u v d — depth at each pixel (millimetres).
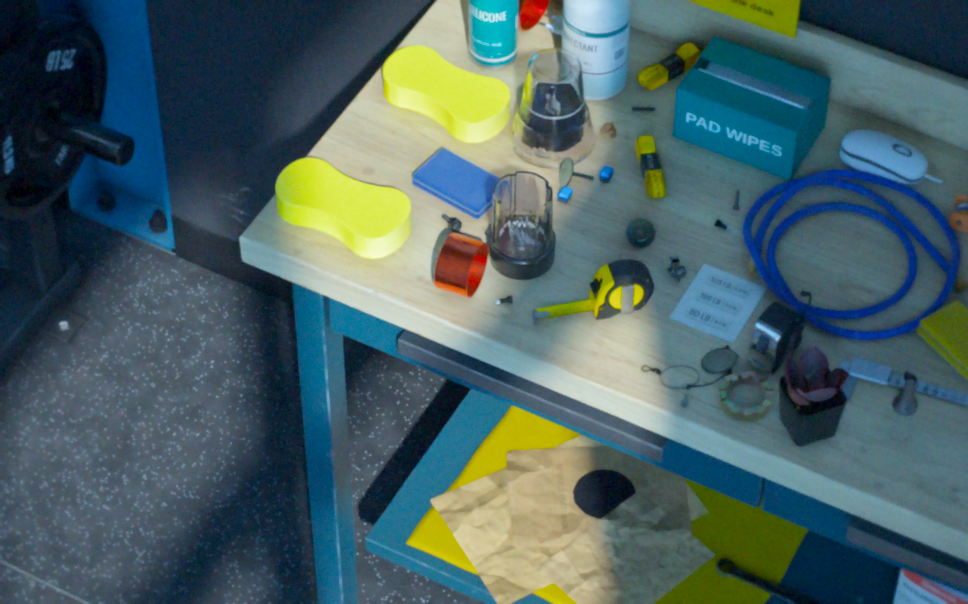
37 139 3902
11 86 3770
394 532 3705
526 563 3665
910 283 3062
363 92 3298
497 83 3257
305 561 3903
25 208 3944
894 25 3180
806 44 3244
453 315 3039
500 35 3281
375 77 3317
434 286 3070
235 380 4147
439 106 3236
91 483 4003
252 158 4040
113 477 4012
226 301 4263
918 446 2905
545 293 3063
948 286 3042
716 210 3157
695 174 3199
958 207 3134
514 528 3705
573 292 3064
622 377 2974
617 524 3709
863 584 3642
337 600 3717
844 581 3646
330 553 3635
